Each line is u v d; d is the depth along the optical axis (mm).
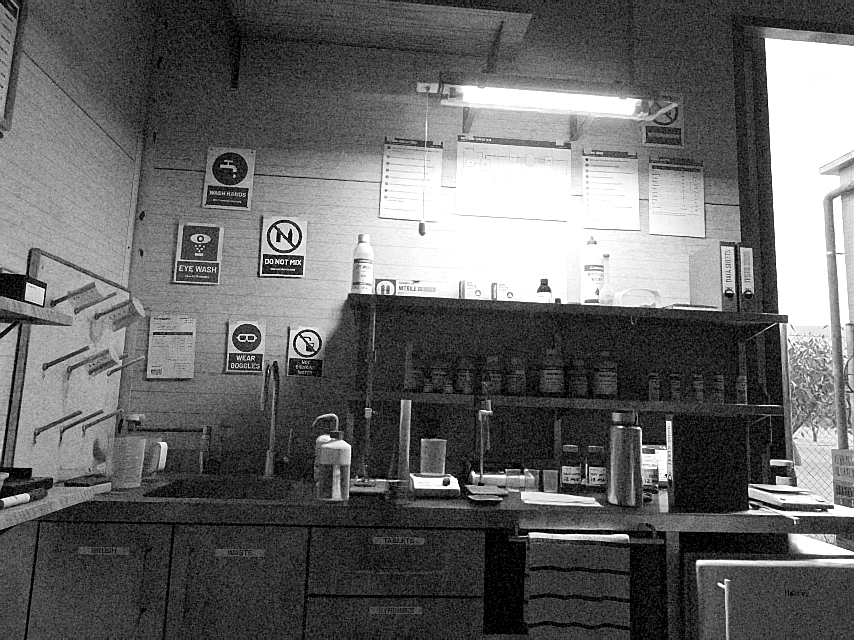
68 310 1527
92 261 1677
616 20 2202
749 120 2310
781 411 1832
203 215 1969
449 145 2077
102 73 1685
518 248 2047
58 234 1496
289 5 1888
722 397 1879
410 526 1346
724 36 2232
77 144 1568
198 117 2014
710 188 2140
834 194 4769
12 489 1017
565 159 2102
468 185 2057
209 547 1310
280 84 2055
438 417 1943
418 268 2007
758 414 1825
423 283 1812
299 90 2058
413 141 2062
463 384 1791
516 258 2041
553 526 1373
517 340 2002
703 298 1936
